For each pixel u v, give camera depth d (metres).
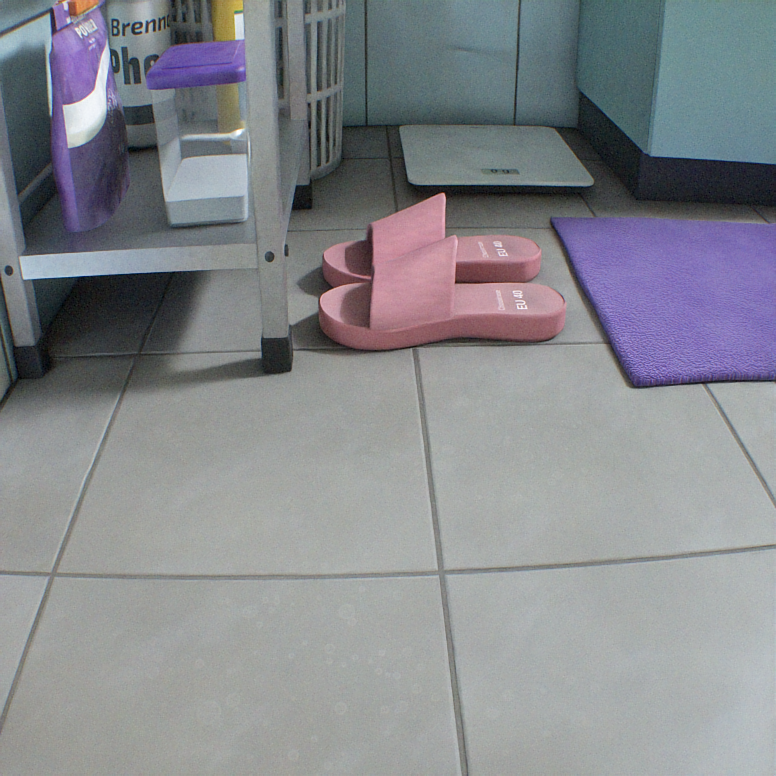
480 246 0.958
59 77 0.682
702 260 0.998
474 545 0.584
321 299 0.842
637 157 1.171
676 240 1.046
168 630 0.513
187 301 0.903
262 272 0.731
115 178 0.785
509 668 0.491
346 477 0.649
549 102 1.489
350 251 0.950
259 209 0.702
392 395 0.746
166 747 0.439
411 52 1.436
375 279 0.810
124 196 0.835
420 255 0.815
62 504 0.614
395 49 1.432
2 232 0.695
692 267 0.979
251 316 0.873
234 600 0.538
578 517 0.608
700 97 1.054
